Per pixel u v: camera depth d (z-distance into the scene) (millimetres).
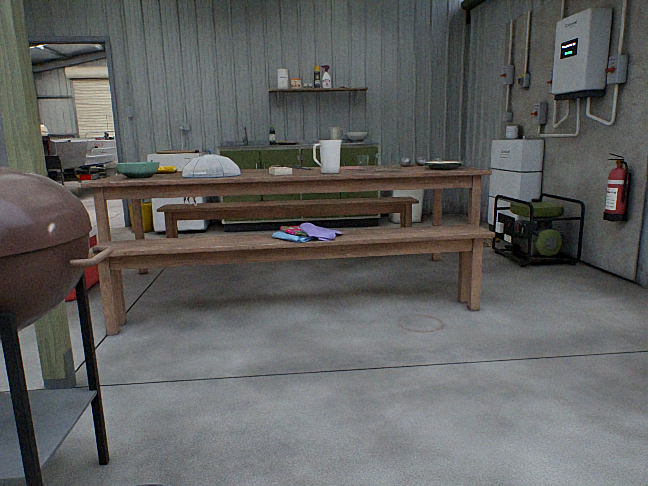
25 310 1066
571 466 1445
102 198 2822
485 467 1449
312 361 2163
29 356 2285
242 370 2095
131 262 2453
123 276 3608
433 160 3541
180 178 2909
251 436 1628
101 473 1464
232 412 1774
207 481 1419
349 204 3938
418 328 2504
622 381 1926
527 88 4341
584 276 3330
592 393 1844
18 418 1046
